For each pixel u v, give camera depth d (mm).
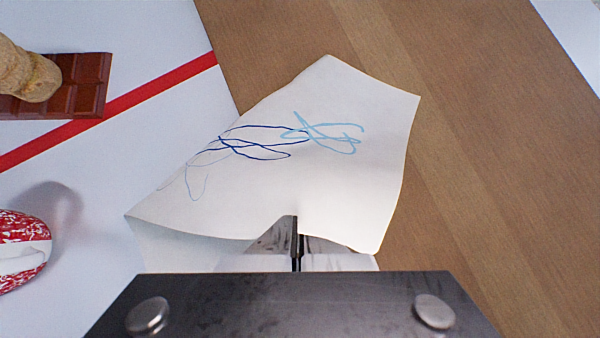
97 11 265
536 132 215
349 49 237
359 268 62
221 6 253
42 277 219
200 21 256
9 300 217
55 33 263
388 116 214
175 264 214
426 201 209
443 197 209
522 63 226
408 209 209
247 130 195
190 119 238
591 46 230
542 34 230
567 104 217
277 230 87
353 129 206
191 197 156
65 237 224
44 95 237
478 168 212
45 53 259
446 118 221
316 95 214
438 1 241
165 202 163
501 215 204
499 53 229
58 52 258
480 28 234
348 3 246
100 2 266
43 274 220
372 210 97
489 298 194
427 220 207
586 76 225
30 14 268
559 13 237
